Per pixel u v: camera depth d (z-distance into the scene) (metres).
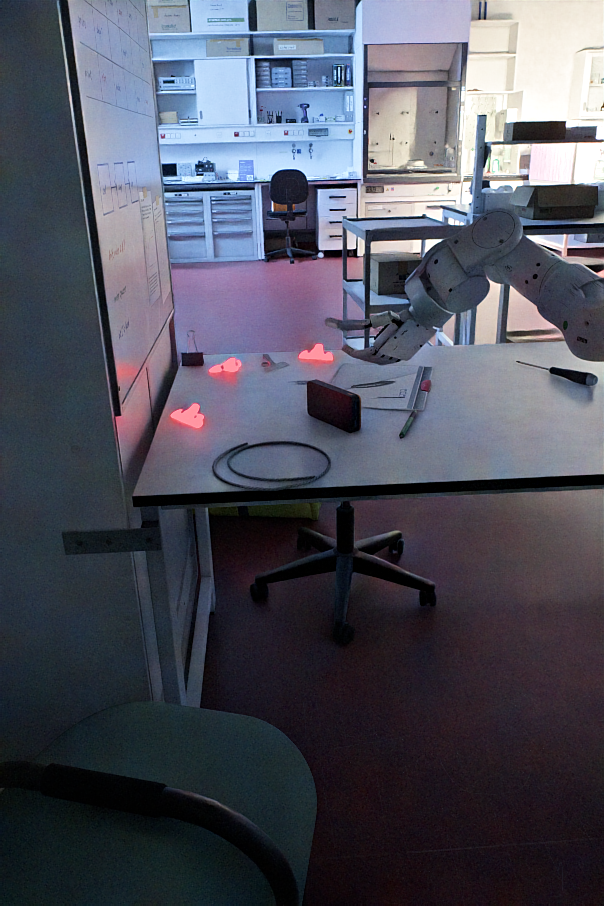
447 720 1.651
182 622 1.722
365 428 1.316
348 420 1.288
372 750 1.575
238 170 8.593
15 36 0.840
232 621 2.019
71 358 0.993
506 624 1.977
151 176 1.474
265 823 0.829
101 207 0.997
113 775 0.779
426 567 2.254
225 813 0.748
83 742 0.887
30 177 0.900
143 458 1.332
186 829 0.761
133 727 0.927
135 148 1.296
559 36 8.616
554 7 8.493
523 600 2.079
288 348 4.773
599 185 3.990
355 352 1.255
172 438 1.293
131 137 1.259
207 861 0.742
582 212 3.331
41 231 0.926
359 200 8.387
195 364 1.724
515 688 1.743
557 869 1.304
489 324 5.273
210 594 1.936
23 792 0.812
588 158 8.151
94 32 0.999
